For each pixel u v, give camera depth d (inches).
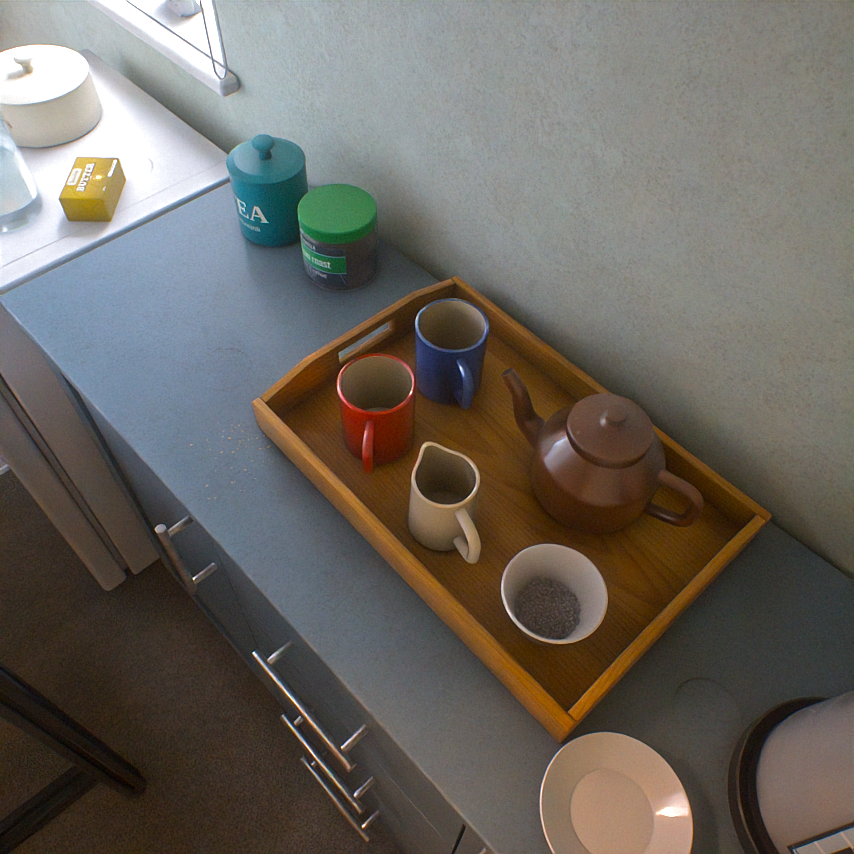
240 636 52.95
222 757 56.94
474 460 32.49
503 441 33.13
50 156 46.14
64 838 53.53
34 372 44.00
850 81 20.71
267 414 31.88
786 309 26.18
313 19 36.21
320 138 41.61
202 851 53.28
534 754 25.83
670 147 25.92
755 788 24.23
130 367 35.45
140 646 61.75
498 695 26.97
